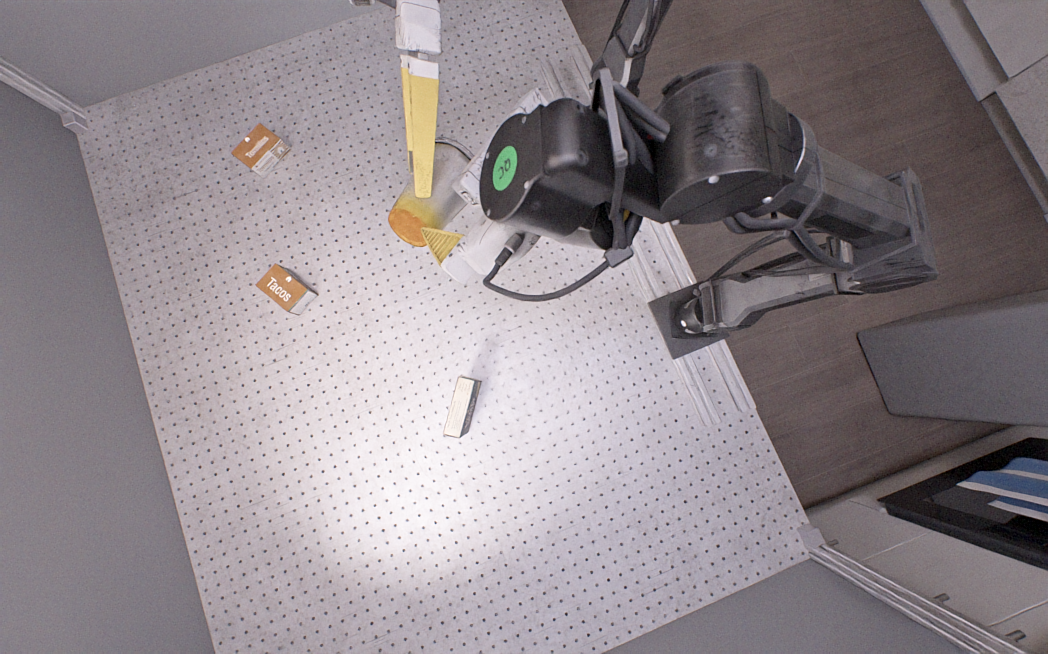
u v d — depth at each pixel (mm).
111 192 802
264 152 774
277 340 762
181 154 815
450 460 733
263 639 693
